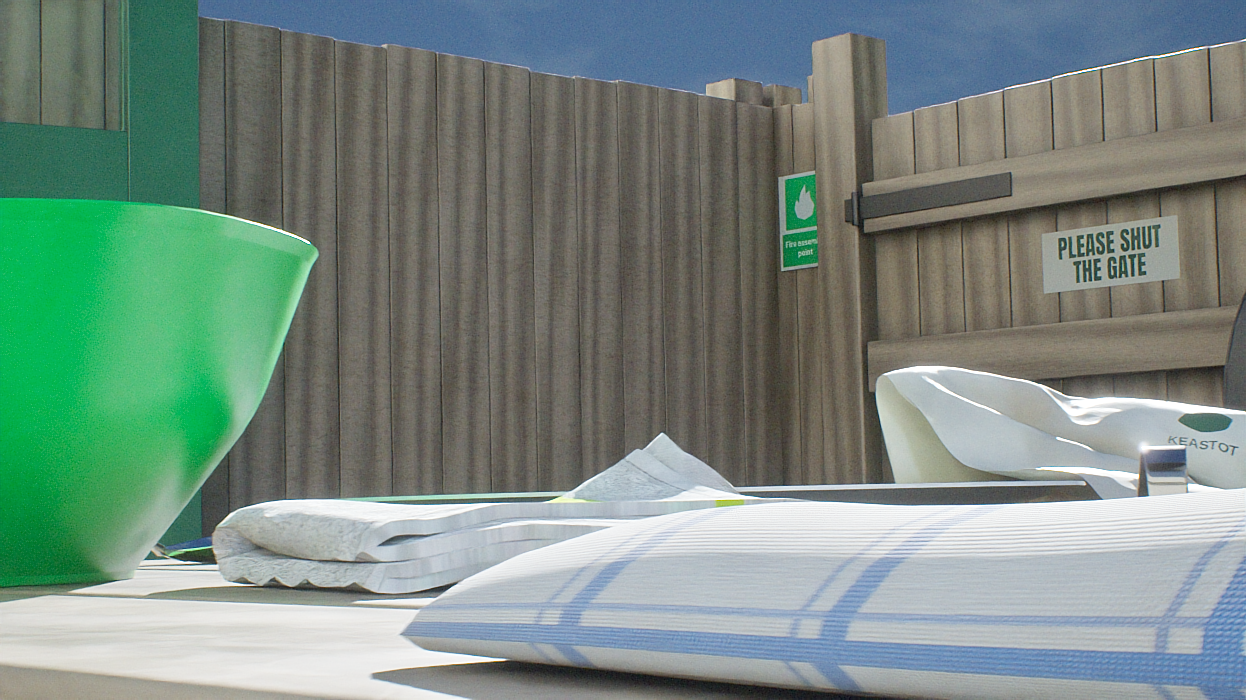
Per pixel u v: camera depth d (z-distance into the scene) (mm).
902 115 3627
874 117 3703
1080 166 3291
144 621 422
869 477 3627
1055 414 921
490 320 3397
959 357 3465
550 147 3510
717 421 3732
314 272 3172
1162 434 897
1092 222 3316
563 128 3533
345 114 3231
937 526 218
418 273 3305
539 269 3475
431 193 3334
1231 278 3121
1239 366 2328
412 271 3297
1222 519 184
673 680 252
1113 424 905
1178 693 170
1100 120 3310
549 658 254
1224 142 3094
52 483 643
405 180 3301
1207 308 3109
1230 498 191
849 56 3676
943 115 3556
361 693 243
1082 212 3331
